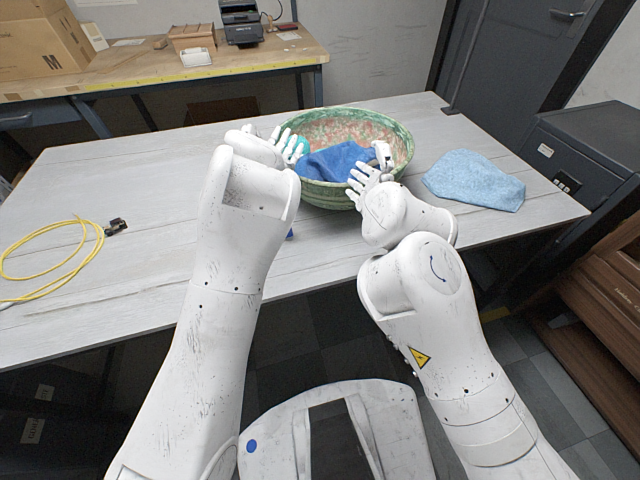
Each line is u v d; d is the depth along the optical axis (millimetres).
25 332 552
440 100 1217
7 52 1044
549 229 764
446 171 858
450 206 767
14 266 662
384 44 1951
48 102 1118
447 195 780
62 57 1103
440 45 1993
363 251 669
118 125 1859
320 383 1145
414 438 721
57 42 1067
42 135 1777
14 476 732
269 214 288
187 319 255
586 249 1120
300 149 552
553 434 1016
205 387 243
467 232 702
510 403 230
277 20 1672
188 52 1143
